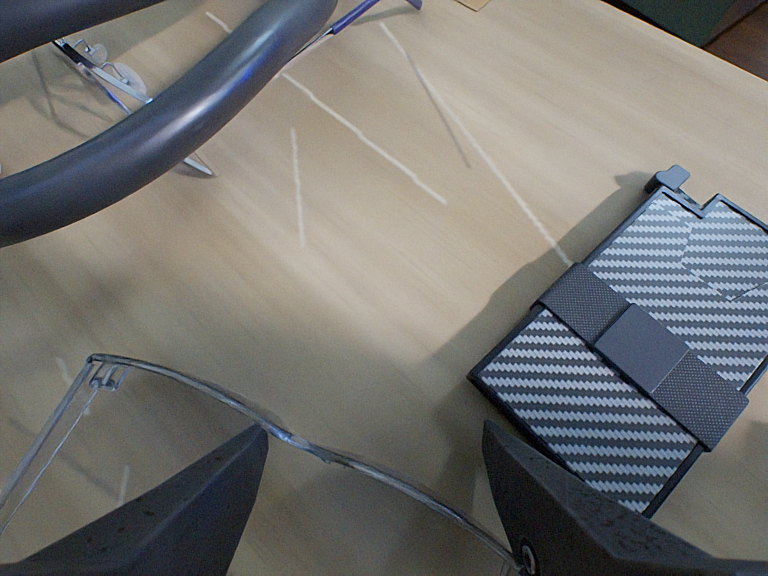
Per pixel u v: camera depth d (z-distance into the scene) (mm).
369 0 149
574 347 122
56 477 128
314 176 164
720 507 115
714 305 125
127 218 162
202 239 156
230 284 149
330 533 118
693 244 134
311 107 177
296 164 165
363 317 141
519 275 144
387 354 136
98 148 103
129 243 158
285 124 174
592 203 152
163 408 134
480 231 151
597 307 125
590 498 80
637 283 129
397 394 131
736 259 131
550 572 82
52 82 192
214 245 155
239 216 159
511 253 147
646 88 170
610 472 109
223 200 162
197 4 206
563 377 119
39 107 187
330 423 129
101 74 125
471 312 140
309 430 129
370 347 137
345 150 168
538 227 150
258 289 147
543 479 87
